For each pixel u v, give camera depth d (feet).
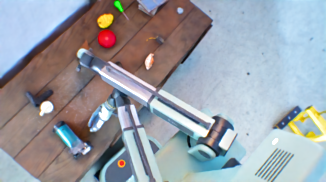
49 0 4.997
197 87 8.584
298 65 9.623
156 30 6.307
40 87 5.441
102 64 4.306
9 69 5.501
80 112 5.485
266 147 2.293
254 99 8.909
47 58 5.614
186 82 8.546
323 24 10.344
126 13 6.253
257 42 9.495
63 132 5.094
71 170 5.183
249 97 8.889
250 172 2.177
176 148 4.221
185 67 8.668
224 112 8.567
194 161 4.230
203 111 4.482
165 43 6.273
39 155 5.130
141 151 3.701
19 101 5.293
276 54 9.540
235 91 8.834
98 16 6.087
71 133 5.138
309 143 2.146
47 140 5.225
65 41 5.784
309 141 2.164
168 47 6.264
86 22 5.991
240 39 9.376
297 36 9.936
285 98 9.170
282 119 8.734
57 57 5.663
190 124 3.871
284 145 2.231
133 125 3.941
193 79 8.623
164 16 6.444
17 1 4.305
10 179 6.861
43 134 5.237
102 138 5.450
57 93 5.482
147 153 3.791
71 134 5.125
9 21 4.479
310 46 9.948
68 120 5.398
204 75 8.741
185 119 3.901
